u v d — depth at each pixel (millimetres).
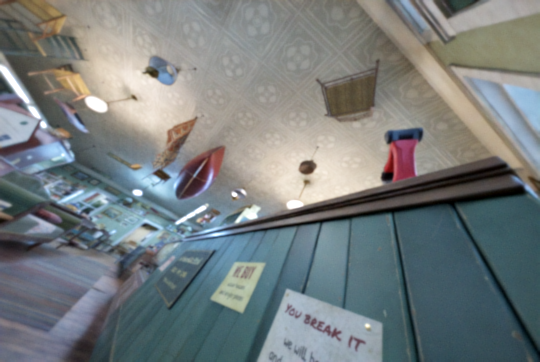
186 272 850
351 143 2453
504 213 221
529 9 450
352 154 2586
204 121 3126
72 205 3511
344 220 410
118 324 941
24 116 1365
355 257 310
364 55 1682
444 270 215
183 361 390
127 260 6275
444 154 2132
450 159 2153
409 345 184
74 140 6031
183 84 2668
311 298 302
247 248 636
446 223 256
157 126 3732
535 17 483
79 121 3952
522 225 201
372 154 2472
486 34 707
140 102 3328
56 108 4686
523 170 1887
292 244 471
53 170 7590
